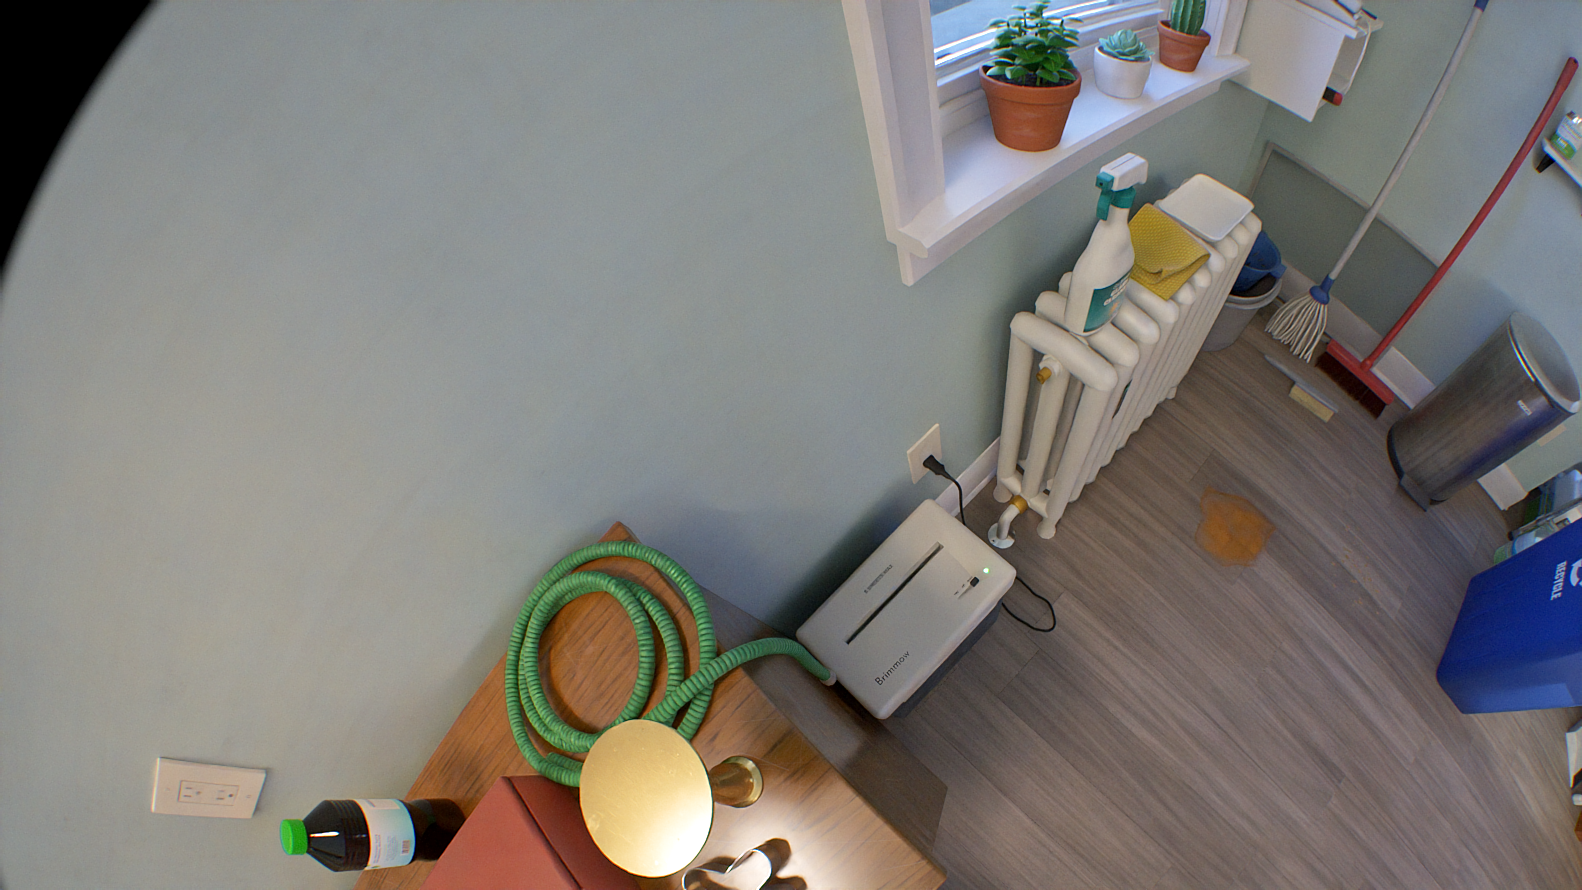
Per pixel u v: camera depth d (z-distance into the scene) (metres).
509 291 0.271
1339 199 0.972
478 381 0.296
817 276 0.482
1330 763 1.051
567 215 0.264
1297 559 1.192
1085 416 0.782
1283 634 1.152
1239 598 1.190
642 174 0.280
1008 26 0.366
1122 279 0.609
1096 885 1.069
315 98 0.085
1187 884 1.037
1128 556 1.253
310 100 0.084
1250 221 0.752
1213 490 1.267
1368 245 1.006
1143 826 1.089
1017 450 1.092
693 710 0.405
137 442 0.090
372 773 0.401
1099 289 0.601
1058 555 1.275
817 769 0.396
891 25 0.281
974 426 1.073
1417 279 0.933
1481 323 0.840
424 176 0.172
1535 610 0.721
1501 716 0.968
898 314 0.624
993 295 0.751
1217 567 1.217
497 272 0.254
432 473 0.308
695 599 0.431
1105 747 1.148
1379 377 1.286
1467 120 0.471
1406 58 0.477
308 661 0.281
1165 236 0.708
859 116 0.359
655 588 0.452
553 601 0.437
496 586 0.430
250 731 0.242
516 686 0.436
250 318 0.131
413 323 0.229
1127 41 0.445
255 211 0.098
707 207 0.339
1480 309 0.815
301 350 0.172
